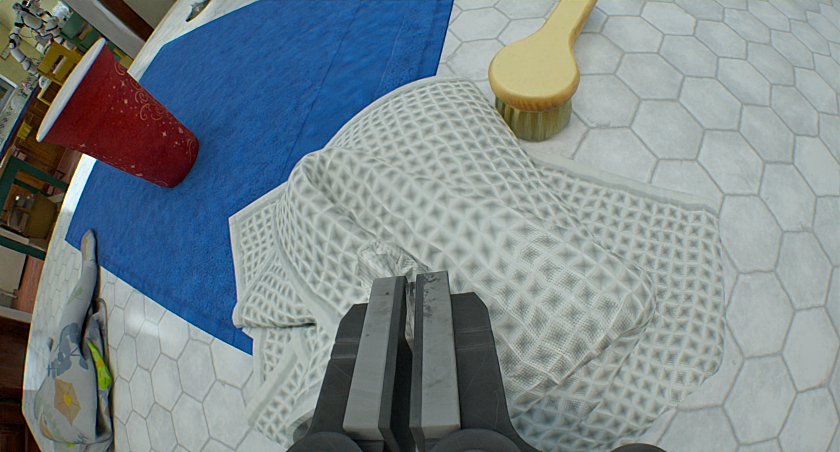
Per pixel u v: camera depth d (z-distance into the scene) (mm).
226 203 190
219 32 313
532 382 66
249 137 207
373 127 134
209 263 177
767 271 85
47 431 148
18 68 2531
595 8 159
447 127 123
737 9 124
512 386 68
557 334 65
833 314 64
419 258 92
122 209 249
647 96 130
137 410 164
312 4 254
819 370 60
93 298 229
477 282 79
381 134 129
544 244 74
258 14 290
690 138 115
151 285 192
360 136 135
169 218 210
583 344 62
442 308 57
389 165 108
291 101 205
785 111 98
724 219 99
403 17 201
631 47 141
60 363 159
